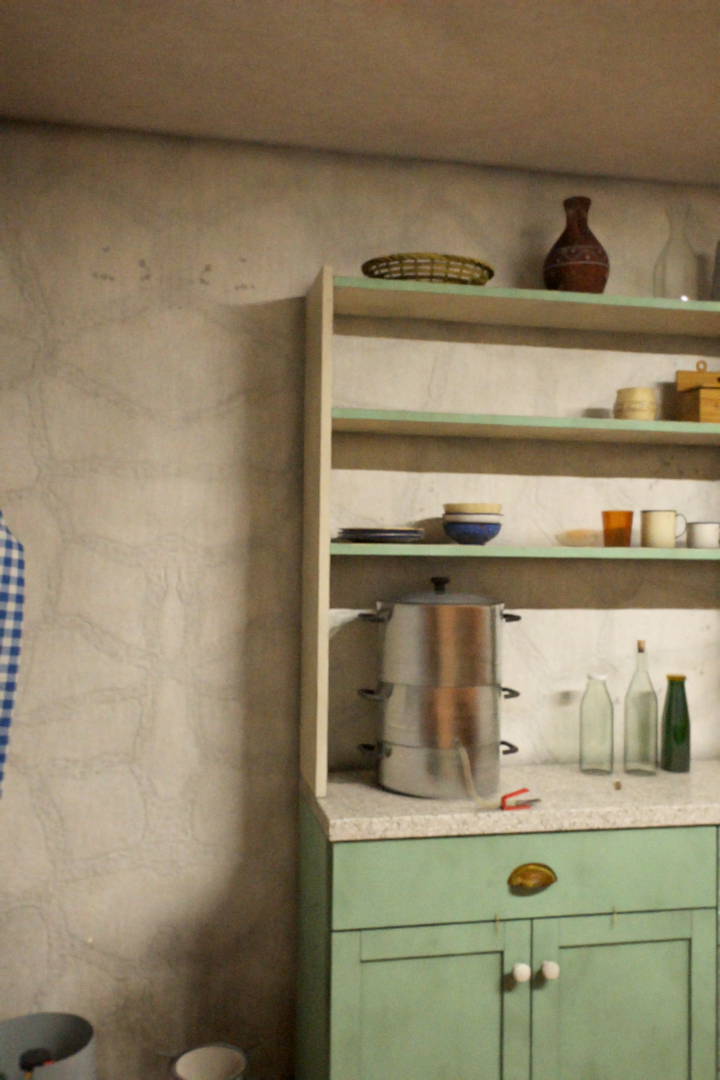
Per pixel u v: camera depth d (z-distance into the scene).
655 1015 1.972
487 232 2.311
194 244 2.174
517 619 2.094
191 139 2.173
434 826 1.861
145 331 2.150
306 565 2.148
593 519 2.363
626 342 2.384
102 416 2.131
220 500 2.180
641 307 2.135
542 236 2.339
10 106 2.034
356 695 2.242
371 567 2.249
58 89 1.955
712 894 1.990
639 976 1.966
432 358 2.284
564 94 1.944
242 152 2.194
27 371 2.102
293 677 2.214
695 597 2.417
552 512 2.343
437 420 2.033
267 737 2.202
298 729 2.216
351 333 2.244
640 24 1.689
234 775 2.187
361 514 2.248
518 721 2.324
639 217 2.387
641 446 2.392
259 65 1.844
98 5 1.653
